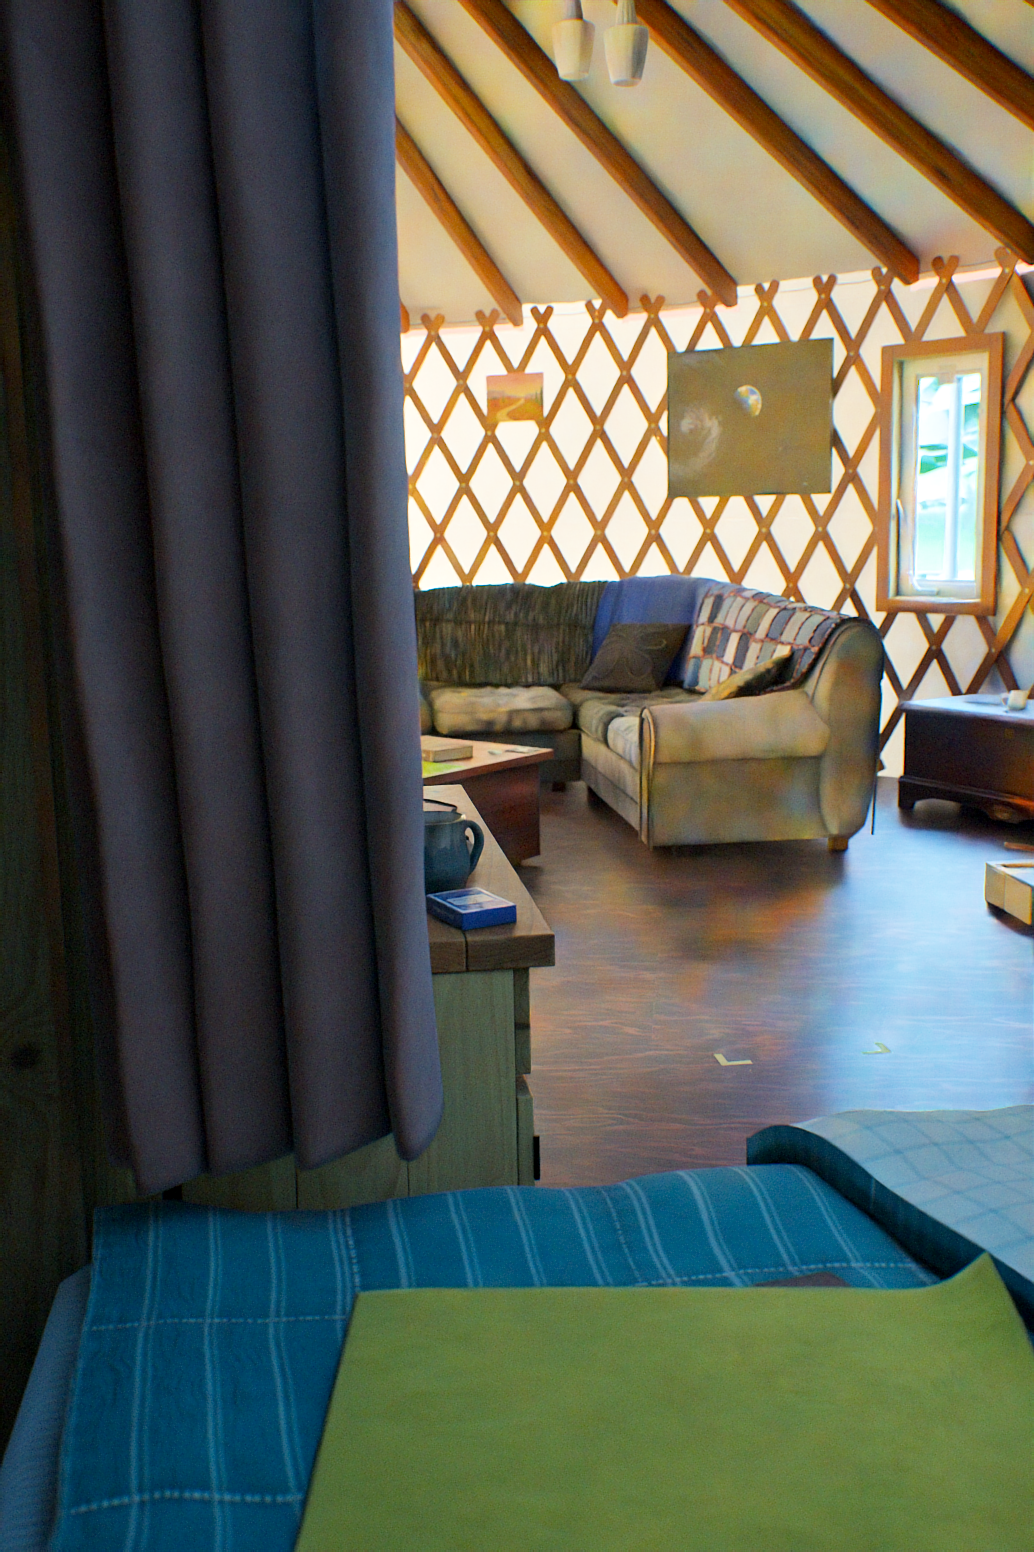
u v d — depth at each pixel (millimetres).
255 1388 1087
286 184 1170
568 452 7638
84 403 1173
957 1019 3575
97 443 1187
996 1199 1253
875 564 6799
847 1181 1354
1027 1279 1146
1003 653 6348
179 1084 1275
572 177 6362
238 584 1235
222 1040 1273
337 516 1242
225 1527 930
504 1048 1575
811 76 5153
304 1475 992
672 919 4514
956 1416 1021
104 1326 1166
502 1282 1238
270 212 1159
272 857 1283
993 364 6173
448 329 7769
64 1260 1425
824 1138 1384
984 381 6292
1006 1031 3486
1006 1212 1230
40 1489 1025
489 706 6489
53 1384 1152
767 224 6405
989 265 6225
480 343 7678
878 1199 1314
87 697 1185
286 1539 926
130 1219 1310
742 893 4807
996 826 5746
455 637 6972
